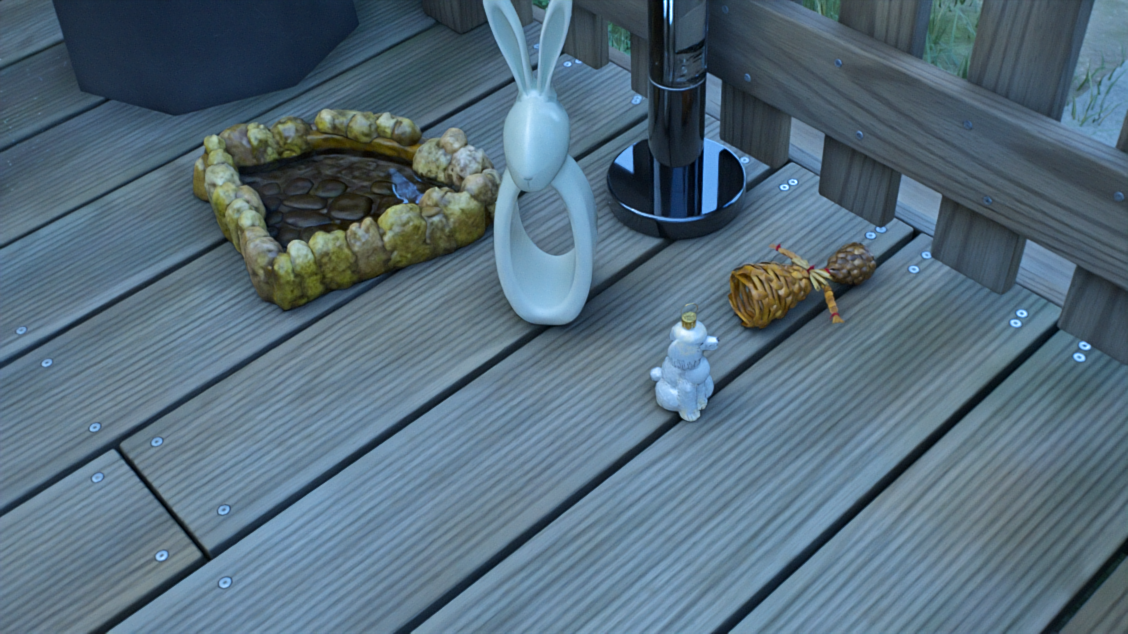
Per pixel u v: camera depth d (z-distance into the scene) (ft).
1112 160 2.641
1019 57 2.748
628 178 3.654
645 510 2.891
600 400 3.146
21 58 4.530
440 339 3.337
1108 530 2.771
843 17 3.085
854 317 3.293
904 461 2.962
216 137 3.763
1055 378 3.099
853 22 3.068
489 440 3.077
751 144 3.614
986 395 3.148
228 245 3.679
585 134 3.954
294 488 3.007
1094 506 2.819
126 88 4.206
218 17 4.020
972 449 2.958
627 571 2.775
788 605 2.689
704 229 3.542
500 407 3.152
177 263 3.643
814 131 4.795
